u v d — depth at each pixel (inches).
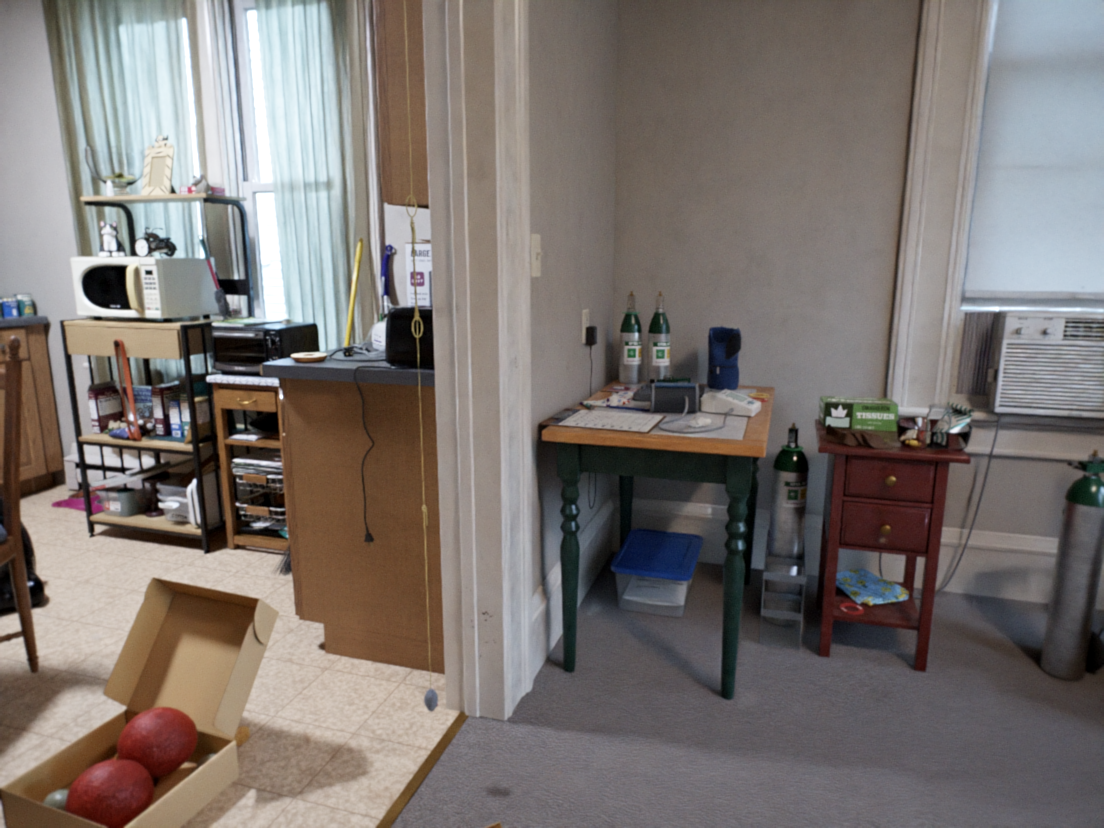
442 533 77.14
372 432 84.41
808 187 105.30
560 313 90.76
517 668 81.68
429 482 83.46
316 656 92.07
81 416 155.26
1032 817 65.76
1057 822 65.18
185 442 121.19
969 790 69.07
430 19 66.90
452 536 76.86
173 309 120.04
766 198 107.24
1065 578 85.22
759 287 109.93
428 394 81.31
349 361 87.47
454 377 73.21
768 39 103.13
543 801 67.69
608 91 106.05
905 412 105.12
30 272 151.66
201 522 122.35
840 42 100.60
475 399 73.00
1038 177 97.77
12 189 148.78
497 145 67.46
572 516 84.06
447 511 76.45
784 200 106.58
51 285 150.67
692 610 103.91
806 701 82.79
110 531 133.51
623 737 76.64
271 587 111.10
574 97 90.69
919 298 103.30
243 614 75.94
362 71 120.63
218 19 128.22
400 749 74.80
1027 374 98.36
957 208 99.70
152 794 64.55
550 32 80.84
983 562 107.46
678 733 77.28
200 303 125.16
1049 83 95.51
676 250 112.46
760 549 116.90
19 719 79.63
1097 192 96.18
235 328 117.19
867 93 100.83
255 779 70.54
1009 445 103.52
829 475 94.17
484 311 70.89
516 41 69.79
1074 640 85.64
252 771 71.62
